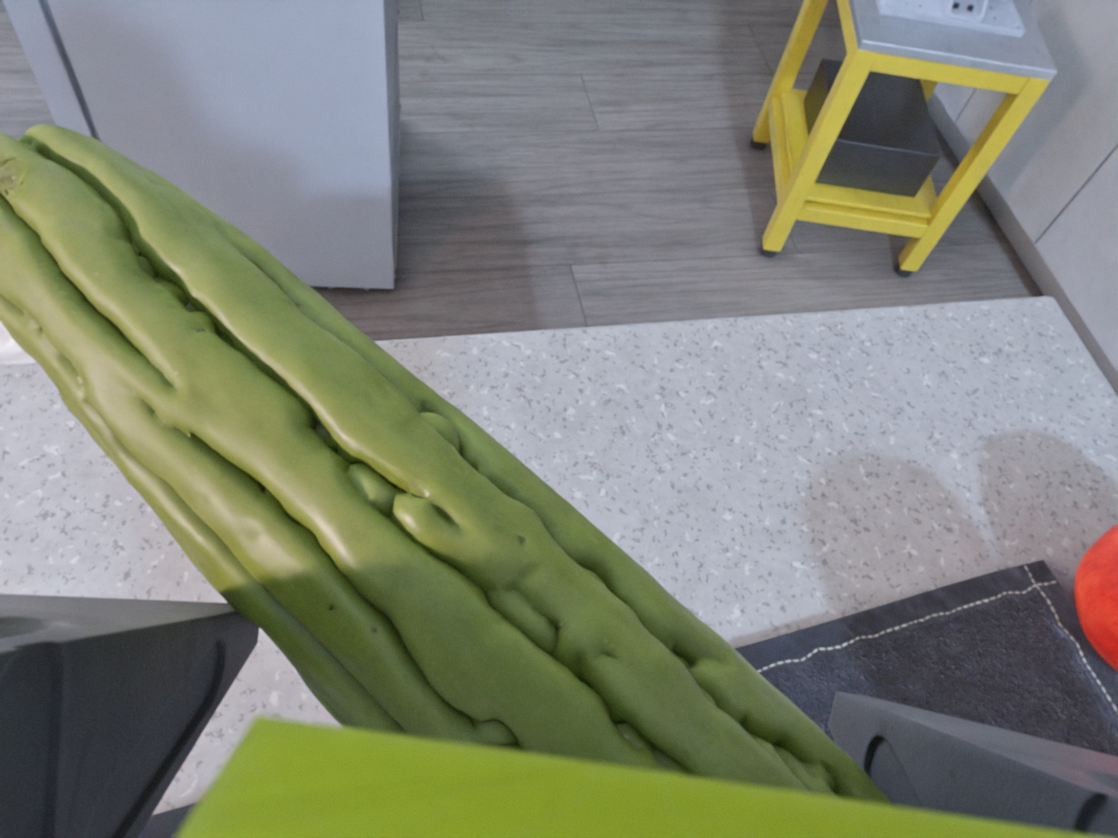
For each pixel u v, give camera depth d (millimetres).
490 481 100
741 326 382
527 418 339
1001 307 411
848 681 294
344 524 91
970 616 315
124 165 117
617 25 2097
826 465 347
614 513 322
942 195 1603
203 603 106
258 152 1263
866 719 104
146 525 294
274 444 95
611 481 329
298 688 272
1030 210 1702
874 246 1792
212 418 96
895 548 330
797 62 1732
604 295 1614
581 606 90
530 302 1580
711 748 87
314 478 93
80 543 288
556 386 350
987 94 1787
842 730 110
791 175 1595
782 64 1749
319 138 1251
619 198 1765
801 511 333
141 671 77
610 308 1599
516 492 100
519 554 92
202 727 96
